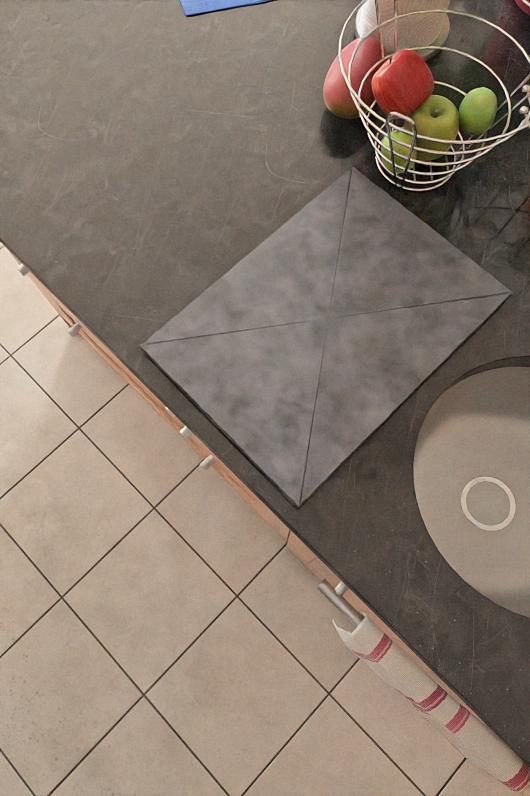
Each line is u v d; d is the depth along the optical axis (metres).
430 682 0.690
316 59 0.890
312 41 0.902
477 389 0.827
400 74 0.710
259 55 0.894
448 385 0.713
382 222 0.772
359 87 0.785
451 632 0.621
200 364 0.709
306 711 1.407
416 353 0.709
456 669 0.609
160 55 0.897
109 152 0.838
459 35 0.901
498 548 0.841
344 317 0.727
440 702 0.682
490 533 0.849
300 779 1.360
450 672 0.608
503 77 0.872
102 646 1.463
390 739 1.384
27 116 0.862
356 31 0.894
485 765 0.671
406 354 0.709
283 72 0.882
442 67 0.881
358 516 0.663
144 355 0.732
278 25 0.914
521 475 0.875
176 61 0.893
